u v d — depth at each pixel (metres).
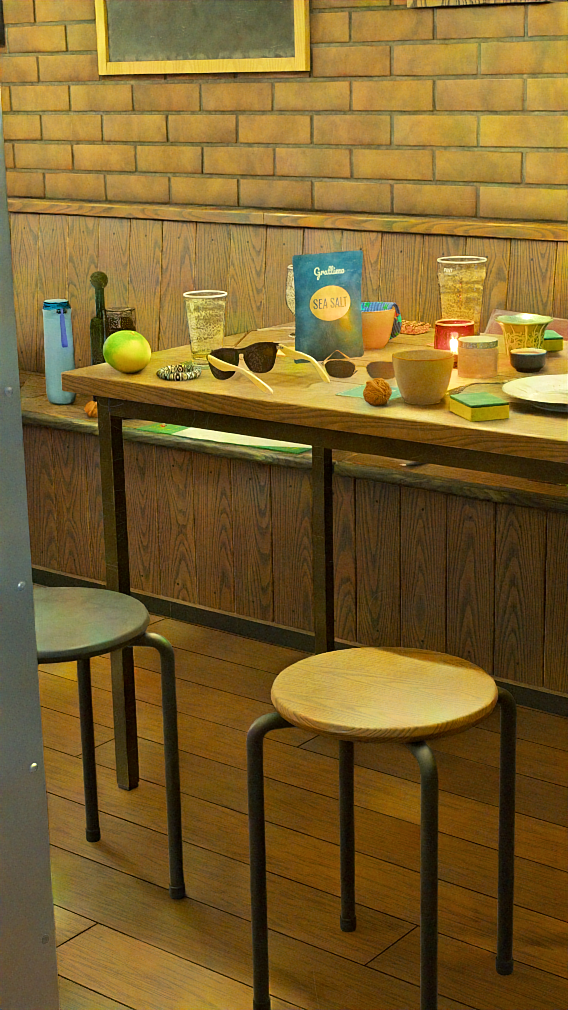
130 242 4.094
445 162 3.539
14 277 4.367
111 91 4.097
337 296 2.691
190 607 3.704
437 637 3.248
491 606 3.150
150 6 3.944
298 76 3.730
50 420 3.770
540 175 3.403
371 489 3.269
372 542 3.297
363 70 3.617
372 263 3.647
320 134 3.728
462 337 2.568
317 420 2.354
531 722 3.113
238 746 3.030
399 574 3.274
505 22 3.375
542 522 3.036
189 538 3.616
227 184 3.930
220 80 3.880
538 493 3.017
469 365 2.533
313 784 2.863
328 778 2.886
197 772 2.921
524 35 3.360
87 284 4.202
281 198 3.838
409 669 2.150
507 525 3.086
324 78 3.693
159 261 4.040
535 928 2.371
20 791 1.061
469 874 2.533
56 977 1.114
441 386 2.337
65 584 3.953
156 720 3.159
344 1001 2.195
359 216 3.648
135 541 3.725
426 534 3.208
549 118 3.361
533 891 2.476
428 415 2.274
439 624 3.238
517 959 2.290
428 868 1.971
